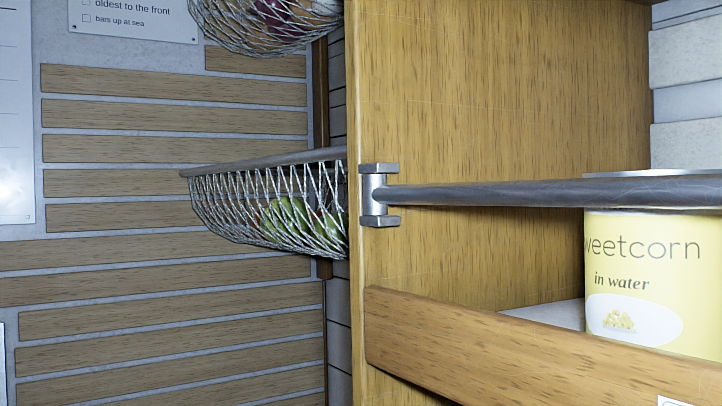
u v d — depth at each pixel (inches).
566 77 21.67
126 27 41.67
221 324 45.21
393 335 15.84
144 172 42.31
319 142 48.25
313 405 49.20
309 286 48.98
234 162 32.32
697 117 23.05
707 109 22.71
